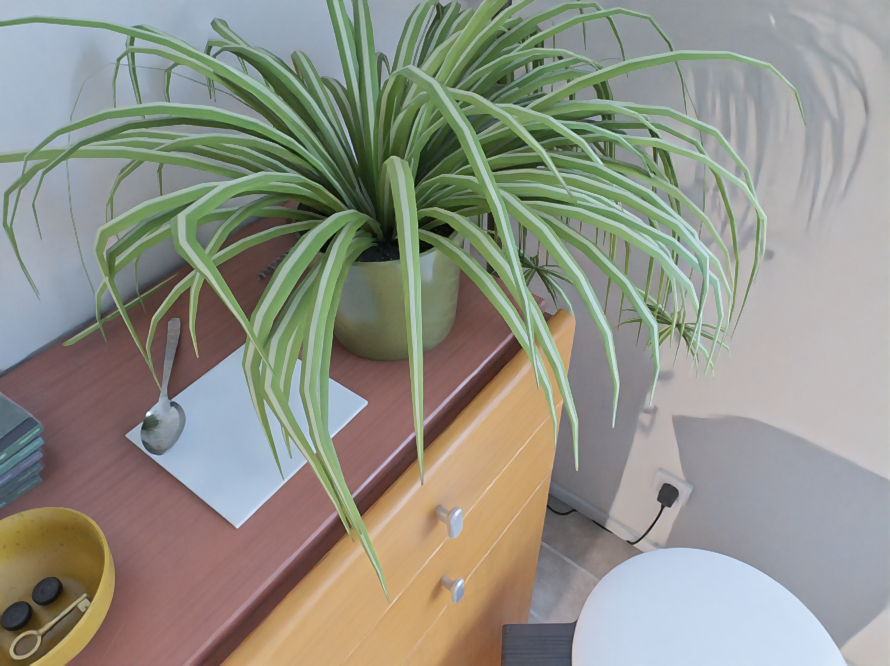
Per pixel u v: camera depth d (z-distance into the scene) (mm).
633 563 908
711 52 531
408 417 625
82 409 645
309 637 524
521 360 675
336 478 378
